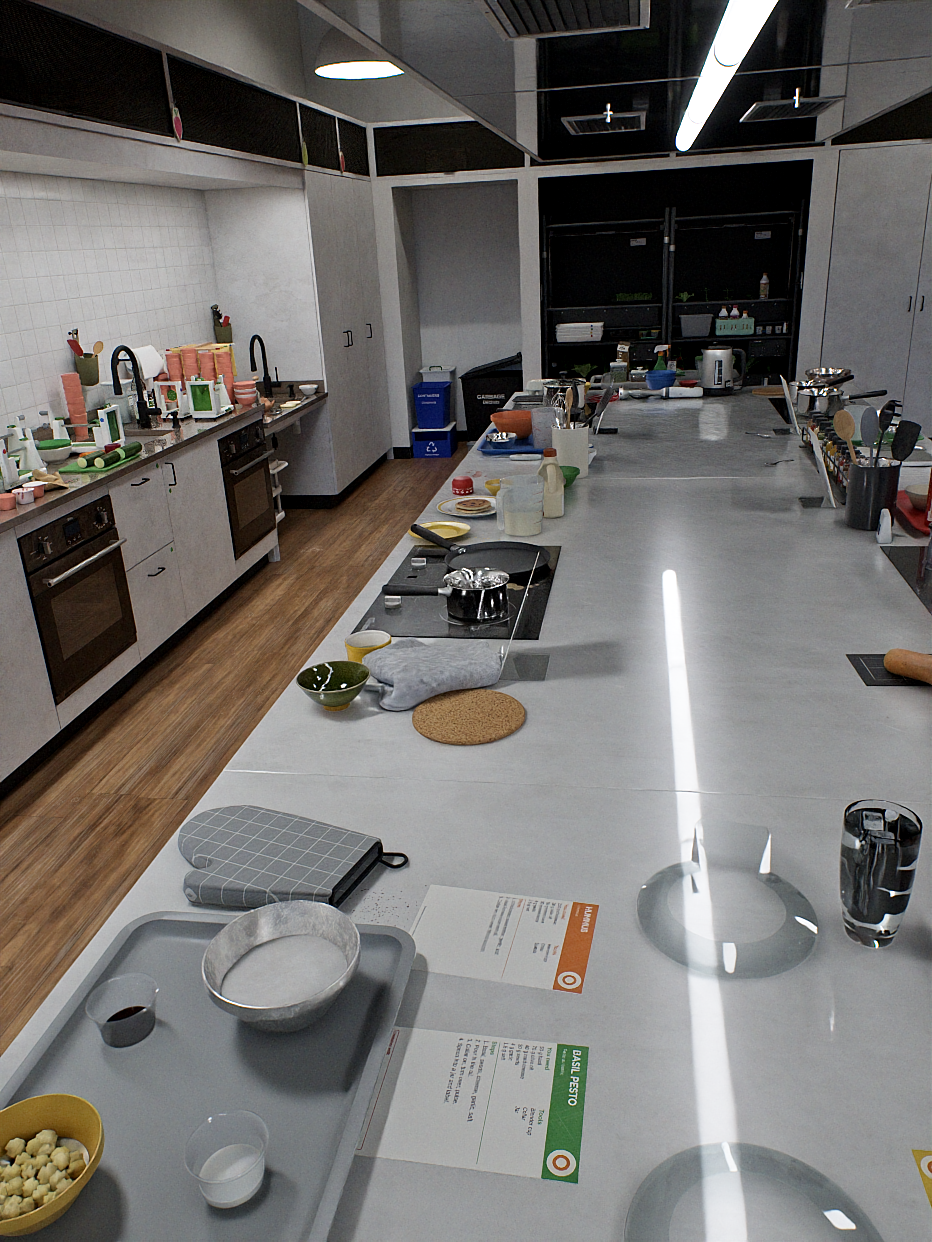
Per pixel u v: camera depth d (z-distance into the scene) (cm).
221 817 131.6
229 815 131.9
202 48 602.3
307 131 596.8
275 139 546.1
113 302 503.8
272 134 540.6
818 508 269.3
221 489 483.6
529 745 152.0
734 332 746.1
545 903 115.9
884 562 224.5
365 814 135.9
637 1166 83.2
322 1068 93.8
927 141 669.6
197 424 475.9
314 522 639.5
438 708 163.4
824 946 107.0
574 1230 78.2
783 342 742.7
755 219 762.6
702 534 252.0
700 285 786.8
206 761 346.1
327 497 667.4
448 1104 89.8
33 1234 79.8
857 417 386.8
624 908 114.5
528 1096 90.2
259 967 101.6
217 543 480.0
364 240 720.7
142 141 403.8
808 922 110.8
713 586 215.2
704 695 165.4
